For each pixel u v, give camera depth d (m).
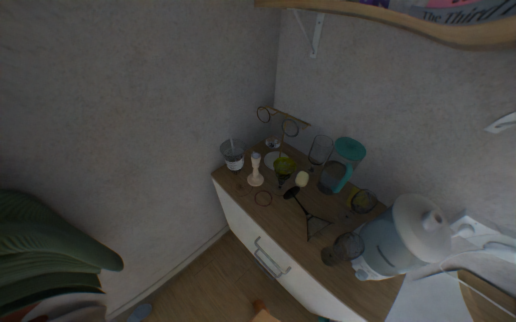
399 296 0.594
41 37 0.164
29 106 0.184
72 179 0.311
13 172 0.203
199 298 0.898
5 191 0.176
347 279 0.400
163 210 0.617
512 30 0.124
